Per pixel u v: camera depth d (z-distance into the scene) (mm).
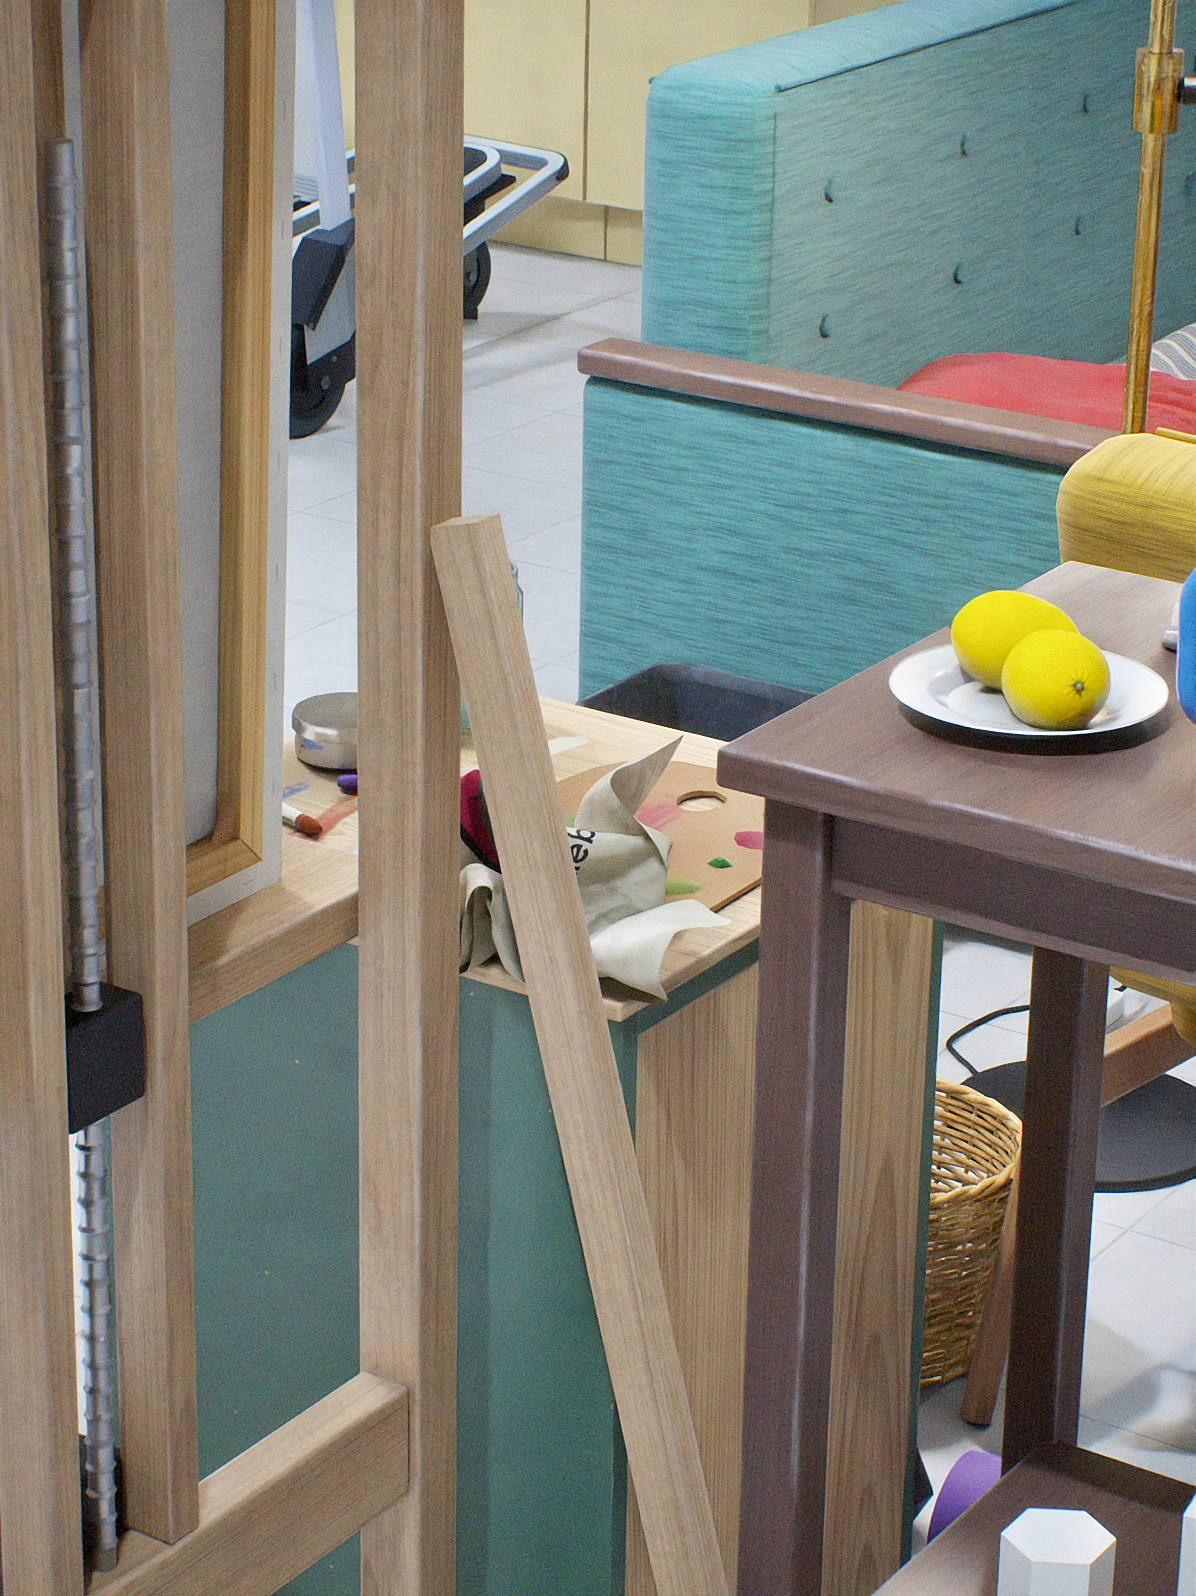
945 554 4143
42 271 1944
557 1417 2477
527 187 6532
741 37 6806
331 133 6014
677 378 4259
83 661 1988
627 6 6915
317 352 6031
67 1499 2110
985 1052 4051
